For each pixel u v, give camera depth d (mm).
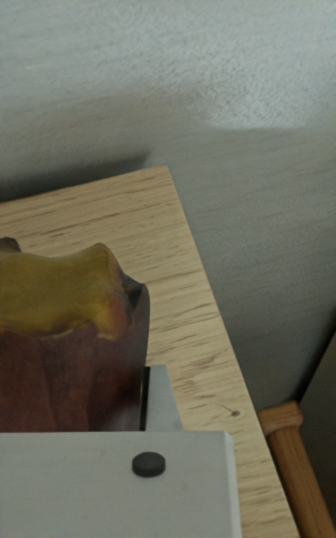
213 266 724
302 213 694
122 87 509
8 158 532
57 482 186
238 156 602
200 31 489
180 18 476
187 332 506
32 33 454
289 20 503
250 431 486
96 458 193
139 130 547
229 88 538
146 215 534
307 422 1011
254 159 611
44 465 191
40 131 520
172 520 176
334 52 539
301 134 602
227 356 502
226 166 608
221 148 588
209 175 611
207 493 183
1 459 193
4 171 541
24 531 173
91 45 474
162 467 188
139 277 518
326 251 761
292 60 534
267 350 911
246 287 774
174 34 485
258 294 793
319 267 783
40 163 545
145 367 277
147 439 199
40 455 194
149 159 575
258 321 843
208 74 522
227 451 195
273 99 560
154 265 521
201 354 502
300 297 825
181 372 497
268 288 789
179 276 520
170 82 518
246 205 659
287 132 595
